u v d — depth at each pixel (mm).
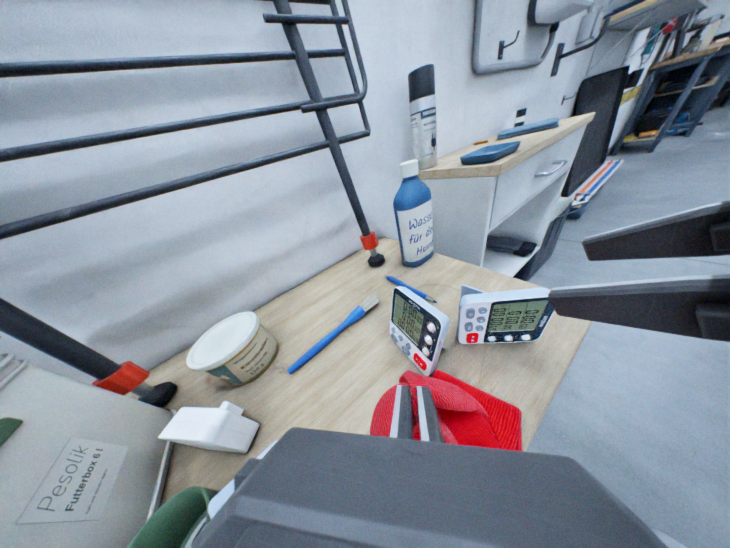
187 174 299
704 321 74
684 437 532
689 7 1073
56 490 143
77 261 267
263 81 310
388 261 467
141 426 216
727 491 454
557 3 558
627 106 2063
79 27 209
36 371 170
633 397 621
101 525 151
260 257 410
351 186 372
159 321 348
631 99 2050
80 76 219
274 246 419
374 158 483
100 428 185
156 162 276
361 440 59
